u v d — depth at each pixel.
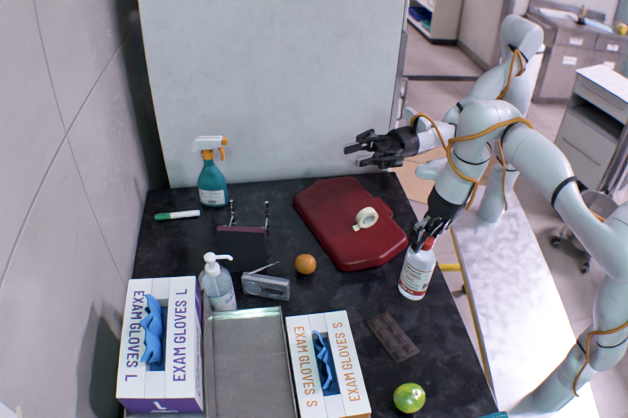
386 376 0.839
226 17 0.980
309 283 1.028
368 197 1.229
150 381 0.569
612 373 1.607
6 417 0.354
